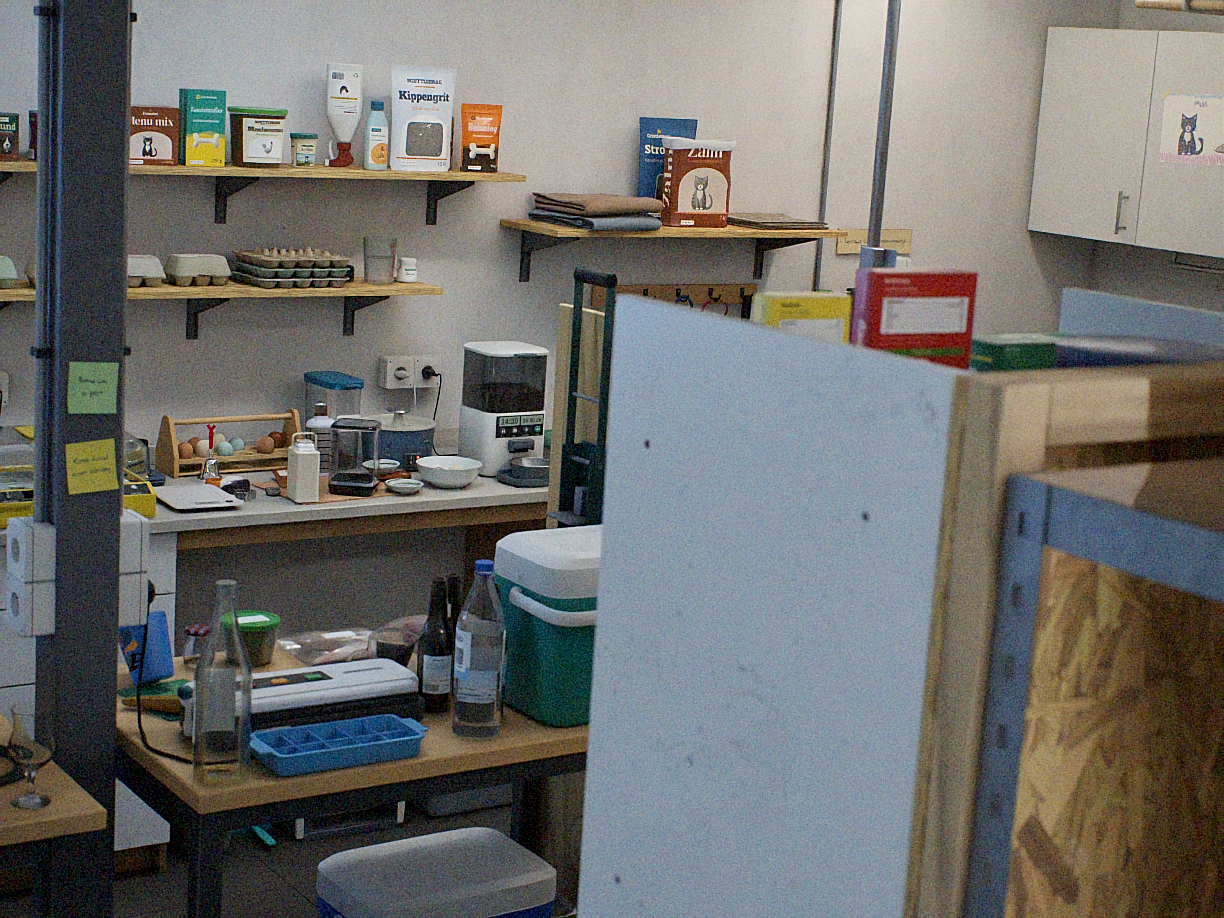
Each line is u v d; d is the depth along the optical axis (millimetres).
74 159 3029
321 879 3808
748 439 1636
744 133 6243
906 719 1500
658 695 1758
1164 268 6929
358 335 5643
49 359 3114
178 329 5348
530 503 5408
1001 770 1431
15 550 3166
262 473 5343
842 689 1558
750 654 1649
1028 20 6803
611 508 1801
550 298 5968
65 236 3044
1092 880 1607
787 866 1625
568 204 5686
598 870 1850
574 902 4066
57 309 3073
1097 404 1452
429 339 5770
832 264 6535
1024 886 1564
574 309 3878
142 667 3300
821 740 1582
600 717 1834
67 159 3024
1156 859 1647
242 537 4960
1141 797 1621
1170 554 1300
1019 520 1405
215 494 4989
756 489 1631
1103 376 1471
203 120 5085
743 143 6248
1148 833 1635
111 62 3032
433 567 5922
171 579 4834
